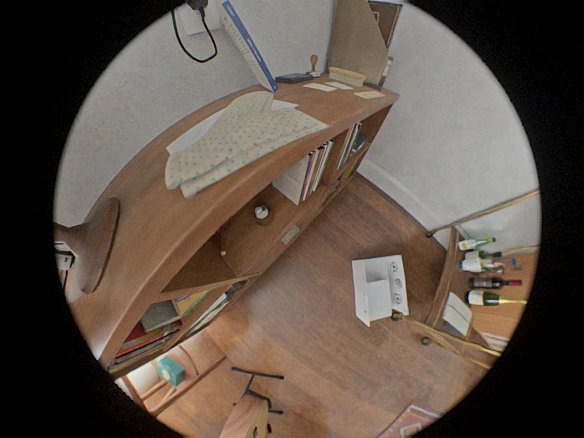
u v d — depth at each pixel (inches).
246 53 5.52
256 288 24.92
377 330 20.51
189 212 3.65
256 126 5.02
